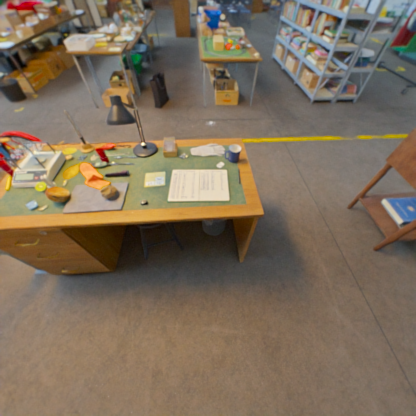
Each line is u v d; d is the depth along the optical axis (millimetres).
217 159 1301
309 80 3601
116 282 1509
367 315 1399
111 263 1511
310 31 3419
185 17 6095
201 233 1797
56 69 4103
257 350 1260
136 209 1026
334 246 1739
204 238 1765
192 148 1346
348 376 1188
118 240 1654
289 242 1756
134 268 1580
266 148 2648
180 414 1075
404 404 1117
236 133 2868
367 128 3029
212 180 1157
